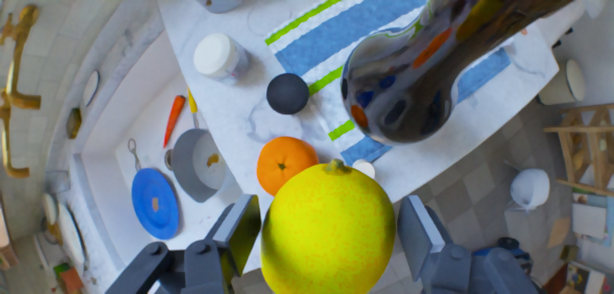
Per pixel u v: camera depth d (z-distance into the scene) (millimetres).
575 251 704
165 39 394
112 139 558
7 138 128
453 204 1053
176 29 316
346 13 261
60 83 297
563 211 846
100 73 370
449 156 253
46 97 276
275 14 282
